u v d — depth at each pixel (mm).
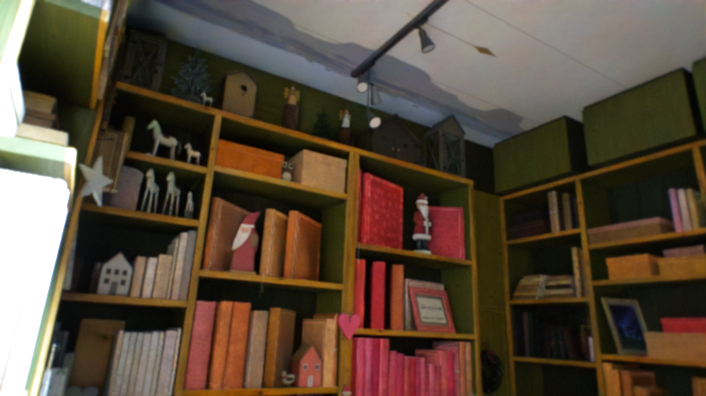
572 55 2408
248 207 2418
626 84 2654
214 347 1926
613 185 3060
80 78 1121
